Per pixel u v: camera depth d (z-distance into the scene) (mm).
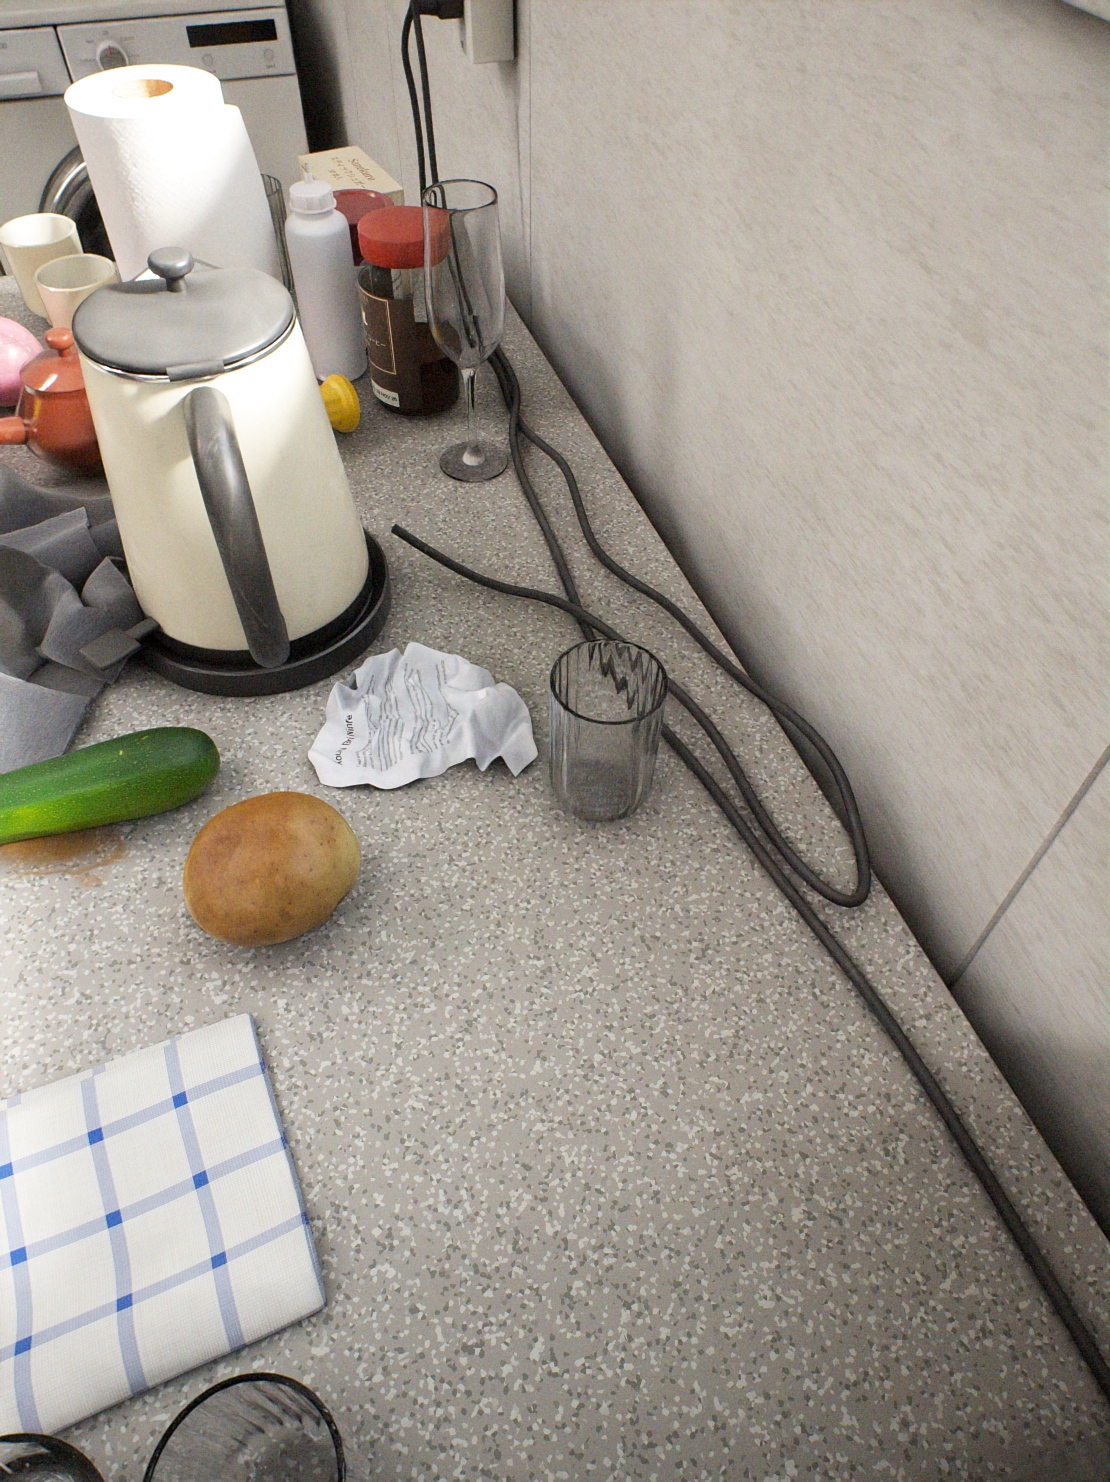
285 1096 509
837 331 574
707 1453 416
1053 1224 474
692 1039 531
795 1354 439
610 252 864
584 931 571
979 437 484
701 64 646
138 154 760
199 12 1776
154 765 586
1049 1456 392
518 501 826
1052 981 529
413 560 777
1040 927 528
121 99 763
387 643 718
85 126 755
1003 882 549
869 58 494
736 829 618
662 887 590
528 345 986
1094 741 459
